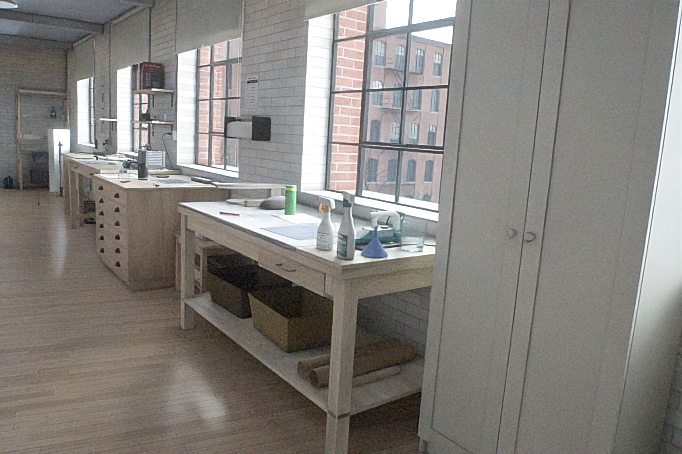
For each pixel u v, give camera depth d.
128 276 4.179
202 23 4.857
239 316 3.169
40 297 3.959
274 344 2.806
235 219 2.882
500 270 1.882
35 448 2.118
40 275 4.523
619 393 1.549
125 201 4.117
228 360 3.085
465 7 1.930
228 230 2.795
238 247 2.799
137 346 3.195
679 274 1.672
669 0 1.380
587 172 1.603
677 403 1.801
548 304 1.735
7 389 2.570
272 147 3.966
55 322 3.485
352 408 2.186
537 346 1.776
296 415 2.522
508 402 1.873
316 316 2.722
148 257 4.252
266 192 4.077
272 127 3.950
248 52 4.195
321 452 2.235
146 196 4.160
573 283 1.660
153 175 5.194
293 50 3.660
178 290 4.341
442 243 2.087
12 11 7.165
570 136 1.641
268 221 2.881
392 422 2.510
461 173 2.001
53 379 2.708
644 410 1.692
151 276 4.294
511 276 1.836
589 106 1.585
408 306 2.872
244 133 4.034
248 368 2.997
